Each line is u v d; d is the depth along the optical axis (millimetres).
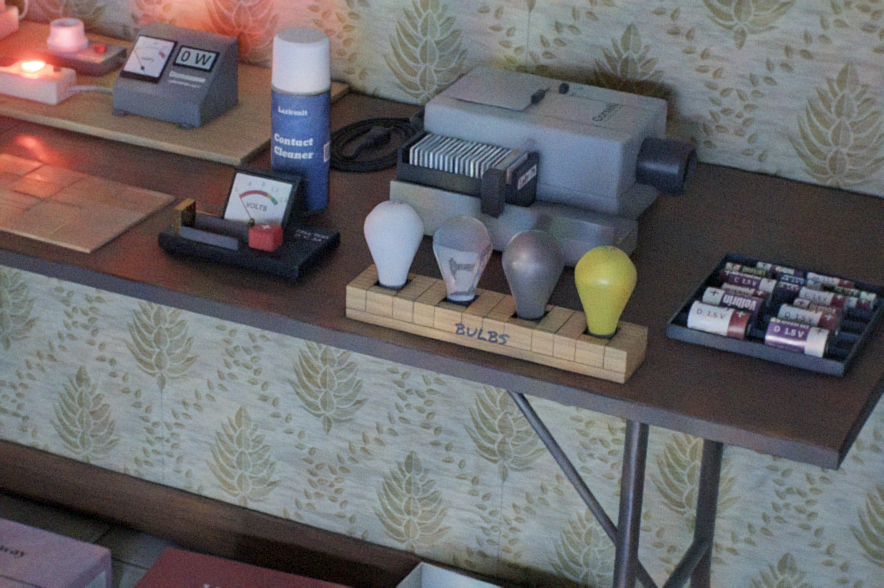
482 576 3033
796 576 2831
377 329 2212
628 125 2397
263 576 2958
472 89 2471
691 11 2592
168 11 2902
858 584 2797
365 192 2522
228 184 2529
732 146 2636
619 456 2874
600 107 2444
